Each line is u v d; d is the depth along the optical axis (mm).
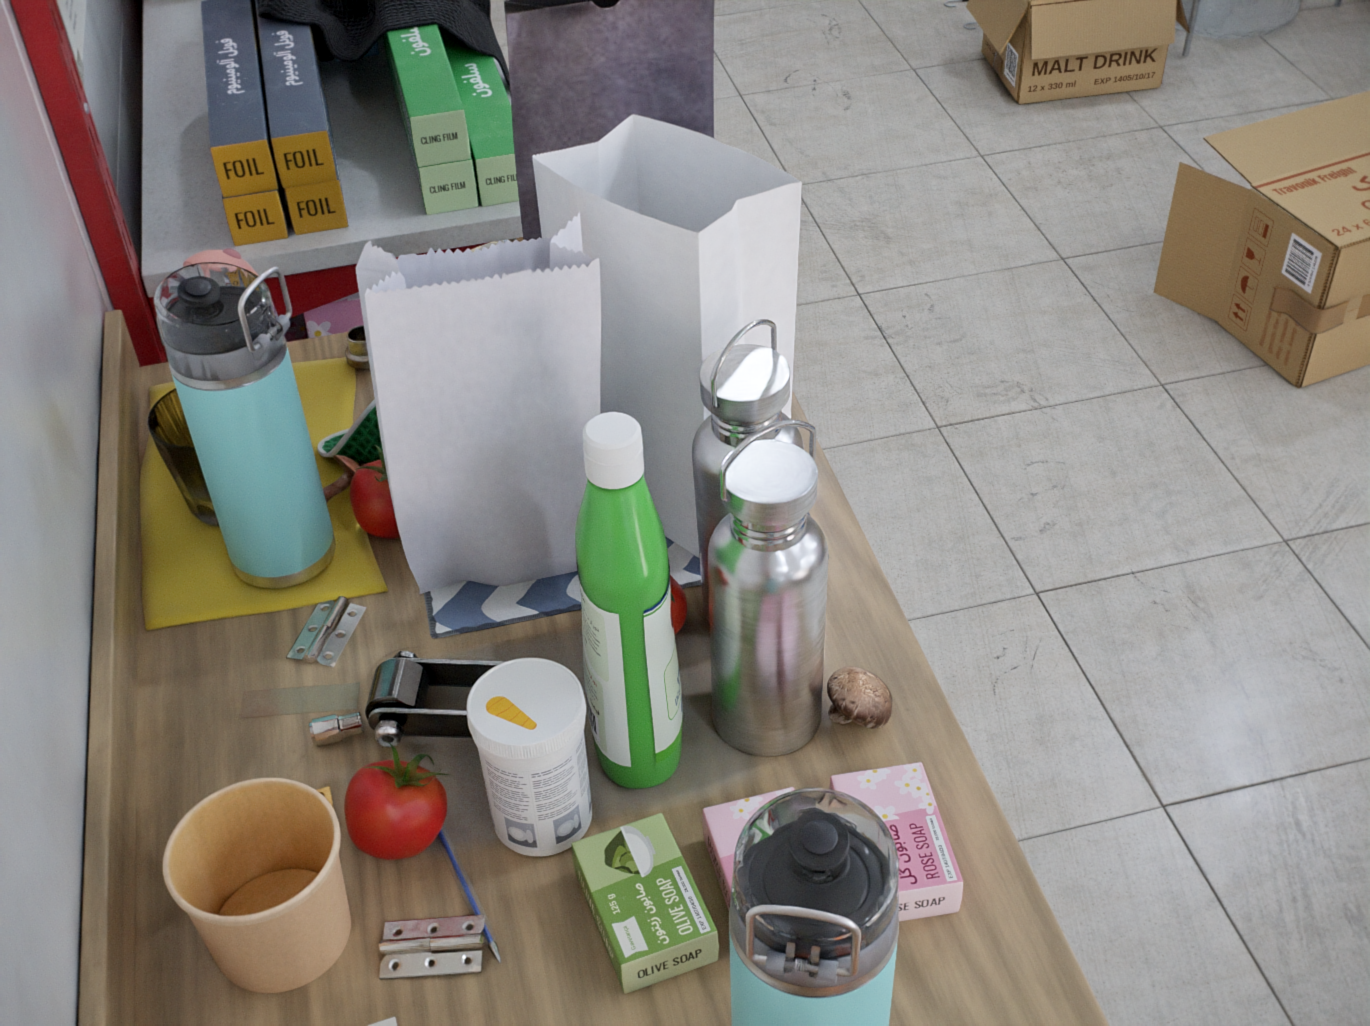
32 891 810
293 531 1119
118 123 1639
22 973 767
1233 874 1951
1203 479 2494
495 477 1068
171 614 1141
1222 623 2264
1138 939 1888
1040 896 946
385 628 1128
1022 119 3362
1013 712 2154
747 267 1041
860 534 1184
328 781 1027
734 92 3493
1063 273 2930
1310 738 2104
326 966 921
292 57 1482
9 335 993
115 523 1131
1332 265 2492
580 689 929
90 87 1501
